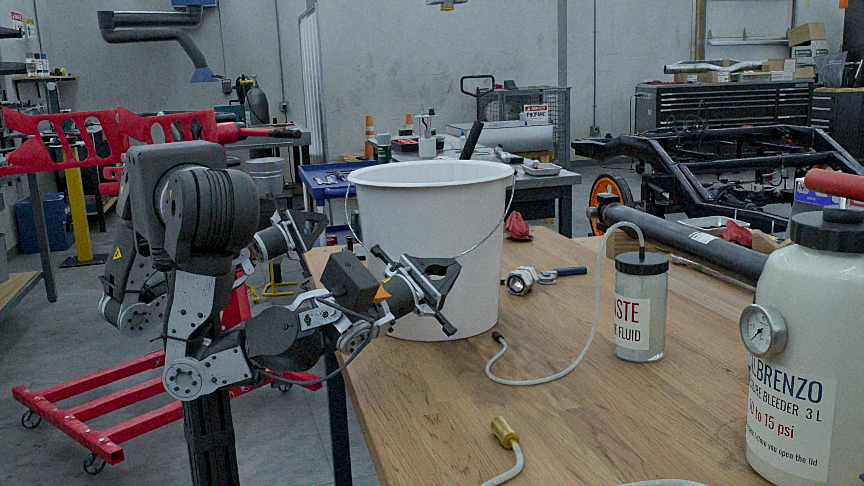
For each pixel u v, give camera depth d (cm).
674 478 78.3
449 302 118.3
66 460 266.6
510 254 172.7
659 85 791.6
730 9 937.7
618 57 923.7
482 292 120.7
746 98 808.9
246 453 267.4
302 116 846.0
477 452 85.5
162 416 271.9
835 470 71.1
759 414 76.3
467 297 119.1
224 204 89.7
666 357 110.0
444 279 103.1
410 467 82.9
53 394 295.3
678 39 938.1
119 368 316.3
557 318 128.7
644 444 85.5
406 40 855.8
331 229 392.4
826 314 68.3
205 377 94.9
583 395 98.8
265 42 818.8
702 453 82.9
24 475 257.2
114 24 715.5
